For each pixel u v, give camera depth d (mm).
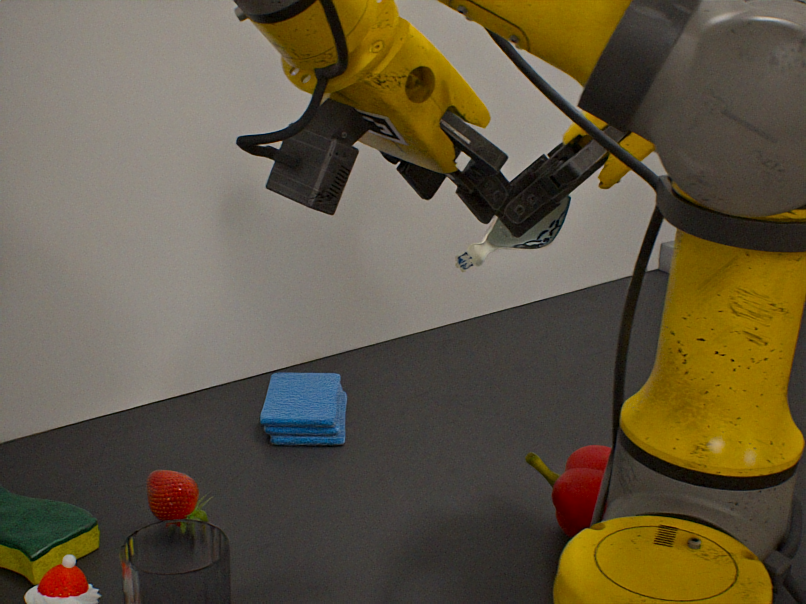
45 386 1133
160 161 1139
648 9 464
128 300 1159
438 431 1162
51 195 1084
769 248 562
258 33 1163
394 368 1298
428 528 999
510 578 933
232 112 1170
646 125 484
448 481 1072
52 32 1044
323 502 1034
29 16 1028
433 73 718
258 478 1070
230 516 1010
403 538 984
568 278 1519
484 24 504
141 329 1177
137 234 1146
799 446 619
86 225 1112
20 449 1111
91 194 1107
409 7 1259
